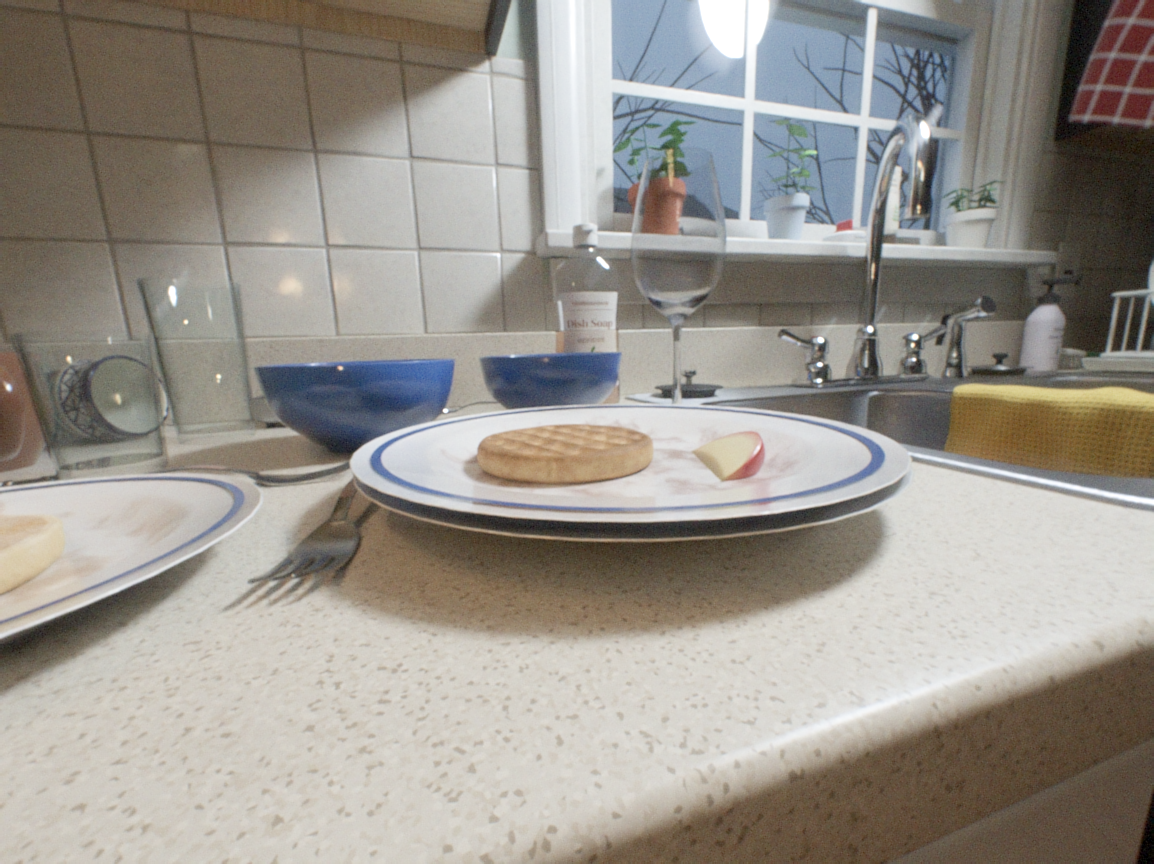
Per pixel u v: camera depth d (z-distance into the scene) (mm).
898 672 107
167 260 547
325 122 571
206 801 82
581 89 648
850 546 173
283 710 102
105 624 138
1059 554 162
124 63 508
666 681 107
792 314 825
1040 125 910
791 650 116
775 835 87
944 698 101
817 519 143
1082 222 1013
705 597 142
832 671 108
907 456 192
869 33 839
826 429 264
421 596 148
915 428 673
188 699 106
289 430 495
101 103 507
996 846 138
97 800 82
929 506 211
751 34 772
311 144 571
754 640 121
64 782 86
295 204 576
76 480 235
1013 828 139
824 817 91
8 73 482
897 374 764
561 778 84
